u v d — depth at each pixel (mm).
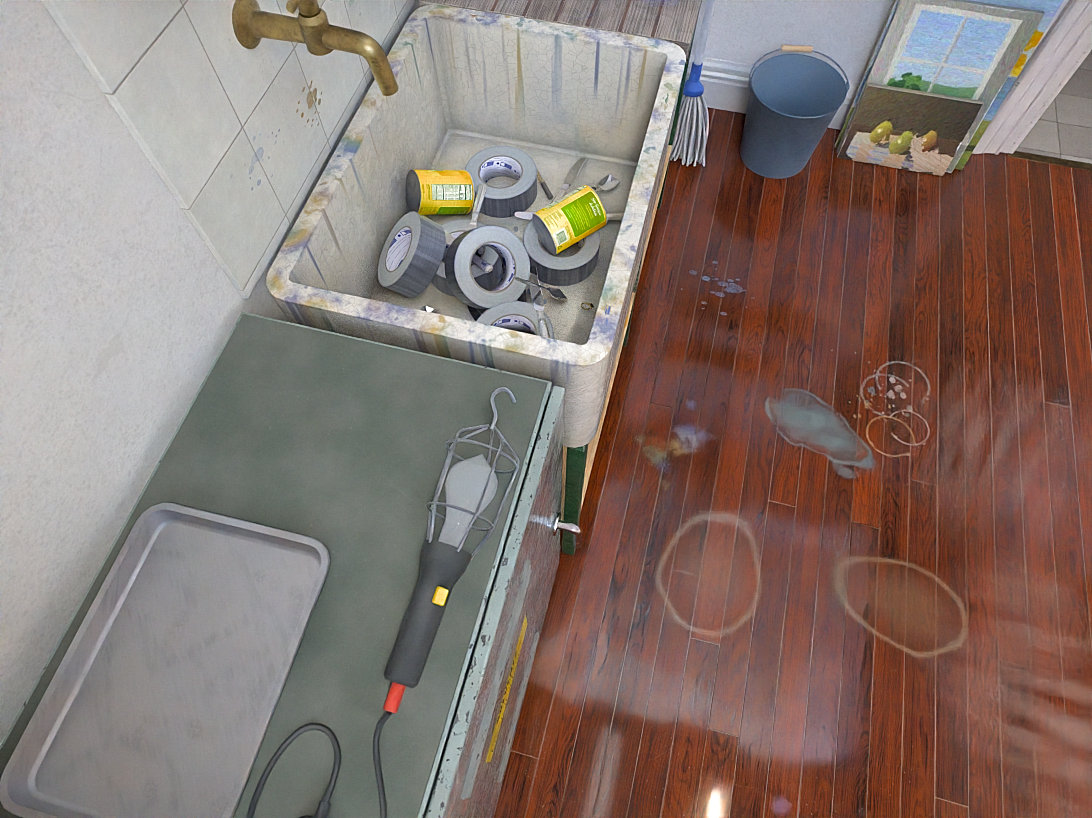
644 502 1710
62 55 591
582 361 850
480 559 736
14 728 666
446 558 679
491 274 1166
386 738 659
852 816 1402
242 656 692
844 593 1604
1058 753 1450
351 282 1099
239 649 695
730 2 2042
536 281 1139
